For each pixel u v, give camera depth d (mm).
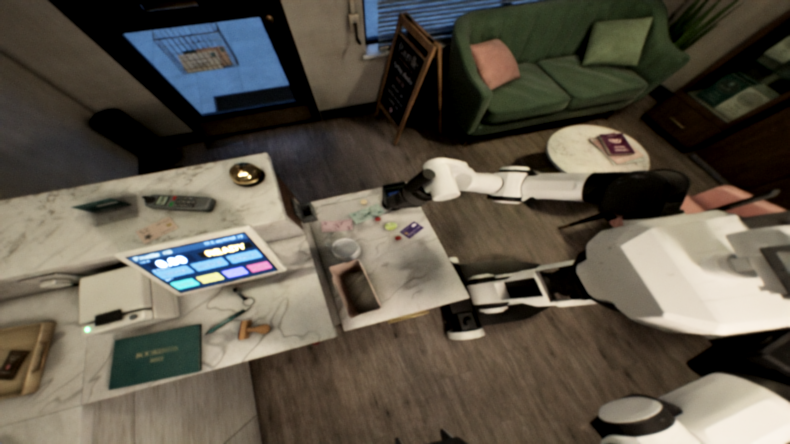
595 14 1785
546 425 1318
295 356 1448
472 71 1614
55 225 618
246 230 531
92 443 625
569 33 1867
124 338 671
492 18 1649
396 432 1301
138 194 657
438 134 2192
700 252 424
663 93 2333
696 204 1381
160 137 2006
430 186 594
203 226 619
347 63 1798
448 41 1837
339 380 1399
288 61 1688
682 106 1968
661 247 440
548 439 1293
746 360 376
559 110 1860
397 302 865
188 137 2068
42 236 605
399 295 875
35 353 646
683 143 2043
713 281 405
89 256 584
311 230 973
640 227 468
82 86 1520
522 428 1312
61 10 1191
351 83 1965
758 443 304
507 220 1835
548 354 1461
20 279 623
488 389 1385
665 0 1948
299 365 1429
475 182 634
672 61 1746
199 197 628
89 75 1474
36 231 610
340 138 2165
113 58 1424
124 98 1649
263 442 1280
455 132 2203
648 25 1758
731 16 1837
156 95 1681
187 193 660
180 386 917
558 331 1515
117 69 1480
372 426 1312
